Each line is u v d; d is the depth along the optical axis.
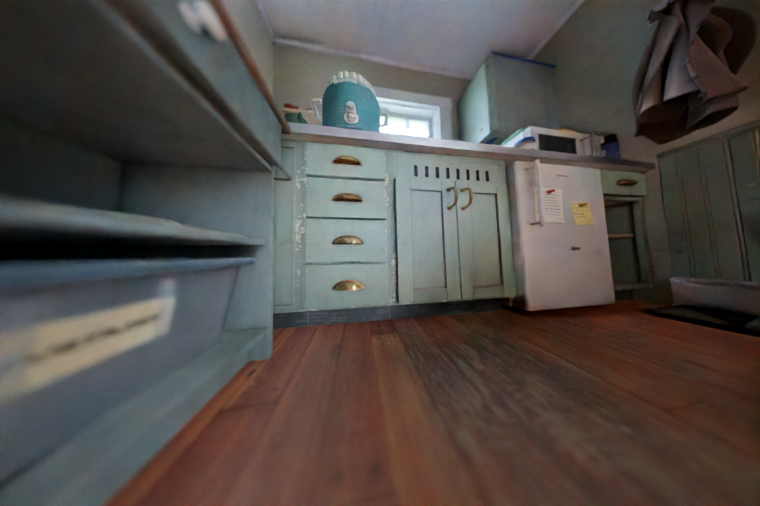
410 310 0.589
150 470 0.178
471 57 1.210
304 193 0.498
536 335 0.453
